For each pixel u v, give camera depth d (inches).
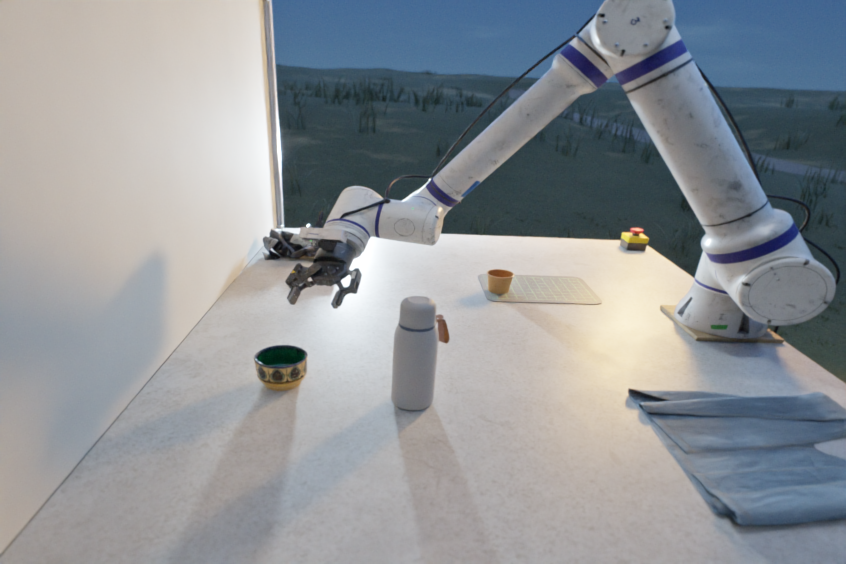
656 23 35.10
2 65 23.72
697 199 40.65
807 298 40.40
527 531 27.75
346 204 46.64
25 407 26.19
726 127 38.44
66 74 28.21
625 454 33.96
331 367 42.31
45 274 27.24
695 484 31.52
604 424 36.88
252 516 27.82
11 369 25.11
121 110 33.85
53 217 27.67
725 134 38.26
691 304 51.92
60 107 27.84
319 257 44.37
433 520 28.14
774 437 36.09
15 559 24.76
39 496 27.54
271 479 30.40
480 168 48.00
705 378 43.47
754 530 28.54
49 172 27.20
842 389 42.86
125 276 35.27
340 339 46.85
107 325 33.33
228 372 40.88
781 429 36.97
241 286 57.19
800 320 41.20
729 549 27.27
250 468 31.16
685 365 45.38
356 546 26.36
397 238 47.11
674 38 36.42
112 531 26.50
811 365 46.45
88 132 30.41
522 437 35.10
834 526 29.08
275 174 74.99
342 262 44.43
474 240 77.90
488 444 34.25
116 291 34.22
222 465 31.28
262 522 27.48
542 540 27.25
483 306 55.22
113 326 34.04
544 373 43.01
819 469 33.14
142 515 27.53
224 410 36.32
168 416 35.40
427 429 35.42
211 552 25.63
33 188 26.07
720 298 49.71
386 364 43.16
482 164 47.76
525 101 45.15
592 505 29.69
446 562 25.73
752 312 41.65
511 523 28.20
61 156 28.10
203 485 29.71
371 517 28.13
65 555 25.09
